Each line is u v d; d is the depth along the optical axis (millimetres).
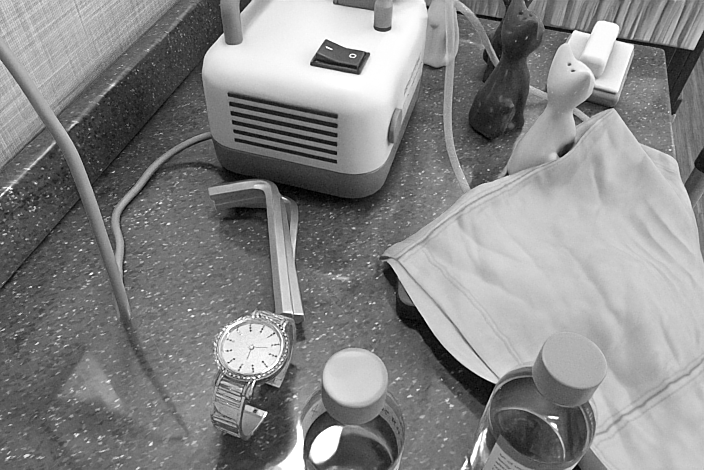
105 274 411
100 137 463
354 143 413
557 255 405
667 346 369
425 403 353
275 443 334
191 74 577
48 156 412
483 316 372
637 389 359
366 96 393
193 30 562
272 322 320
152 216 449
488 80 502
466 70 596
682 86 1153
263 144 436
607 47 557
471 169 495
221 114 429
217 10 598
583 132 487
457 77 587
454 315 372
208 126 524
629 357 367
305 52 417
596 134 458
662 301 385
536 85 582
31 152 407
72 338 376
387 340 382
